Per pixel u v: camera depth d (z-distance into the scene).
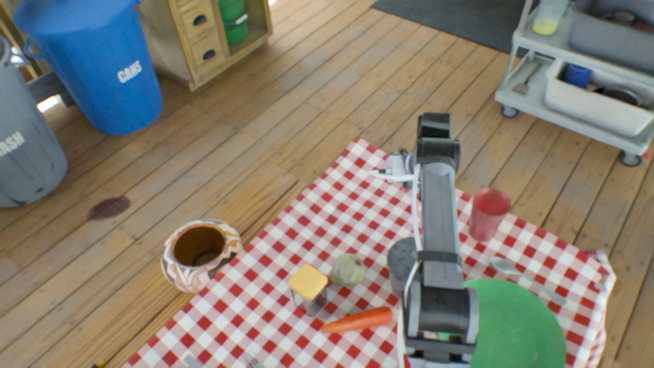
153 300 1.400
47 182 2.251
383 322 0.967
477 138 2.426
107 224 2.154
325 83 2.793
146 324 1.353
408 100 2.654
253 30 3.026
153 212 2.190
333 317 1.011
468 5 3.316
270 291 1.058
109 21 2.061
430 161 0.708
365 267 1.090
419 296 0.557
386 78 2.799
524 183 2.209
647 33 1.818
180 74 2.734
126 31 2.196
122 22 2.154
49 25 2.014
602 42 1.967
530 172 2.253
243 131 2.540
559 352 0.922
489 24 3.138
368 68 2.875
